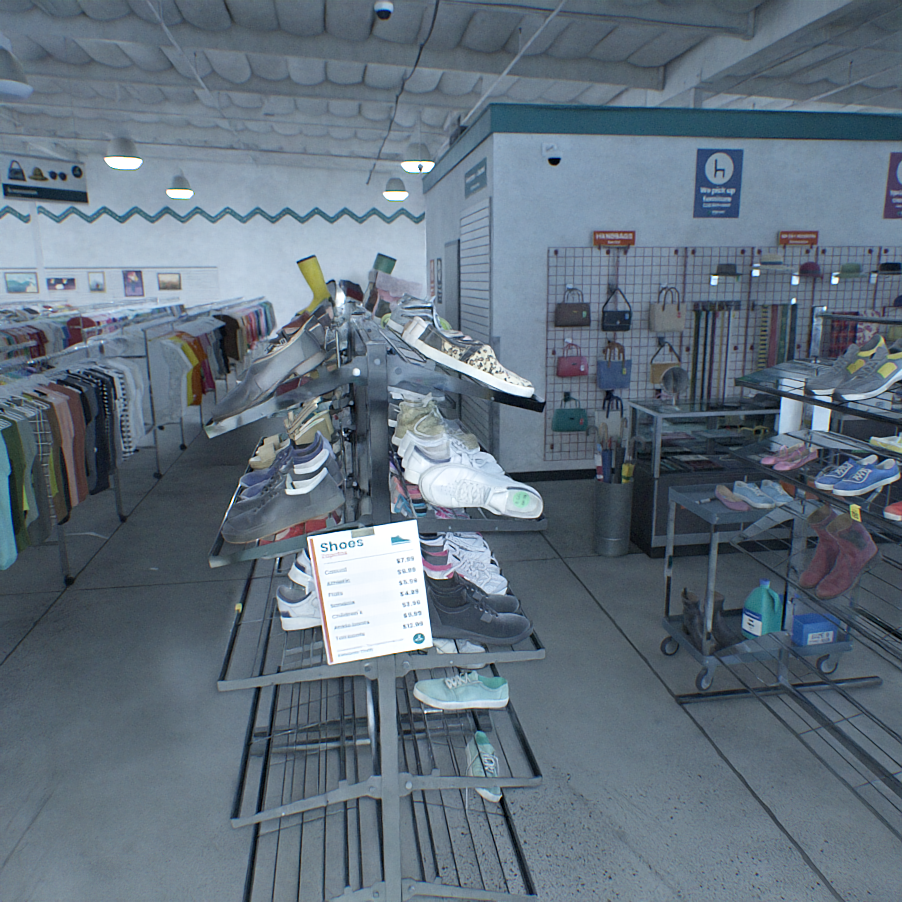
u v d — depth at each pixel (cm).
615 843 246.9
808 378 300.6
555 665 360.2
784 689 327.6
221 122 1624.7
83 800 269.5
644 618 408.8
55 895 228.0
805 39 874.2
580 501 621.9
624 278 653.7
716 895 225.9
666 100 1094.7
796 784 274.7
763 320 665.4
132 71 1203.7
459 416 832.8
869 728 308.2
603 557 497.8
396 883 174.8
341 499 159.6
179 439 876.1
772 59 1036.8
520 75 1065.0
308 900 225.4
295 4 892.4
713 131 634.8
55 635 395.0
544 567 481.5
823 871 234.6
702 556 498.1
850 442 302.0
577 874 234.3
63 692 340.3
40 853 244.7
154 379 688.0
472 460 193.6
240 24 986.9
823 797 267.8
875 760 275.2
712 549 318.6
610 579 461.6
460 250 778.9
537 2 820.9
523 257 636.3
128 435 524.8
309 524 238.2
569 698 332.0
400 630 160.8
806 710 312.4
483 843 247.4
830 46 885.6
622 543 497.3
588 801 266.8
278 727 305.7
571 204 632.8
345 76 1209.9
